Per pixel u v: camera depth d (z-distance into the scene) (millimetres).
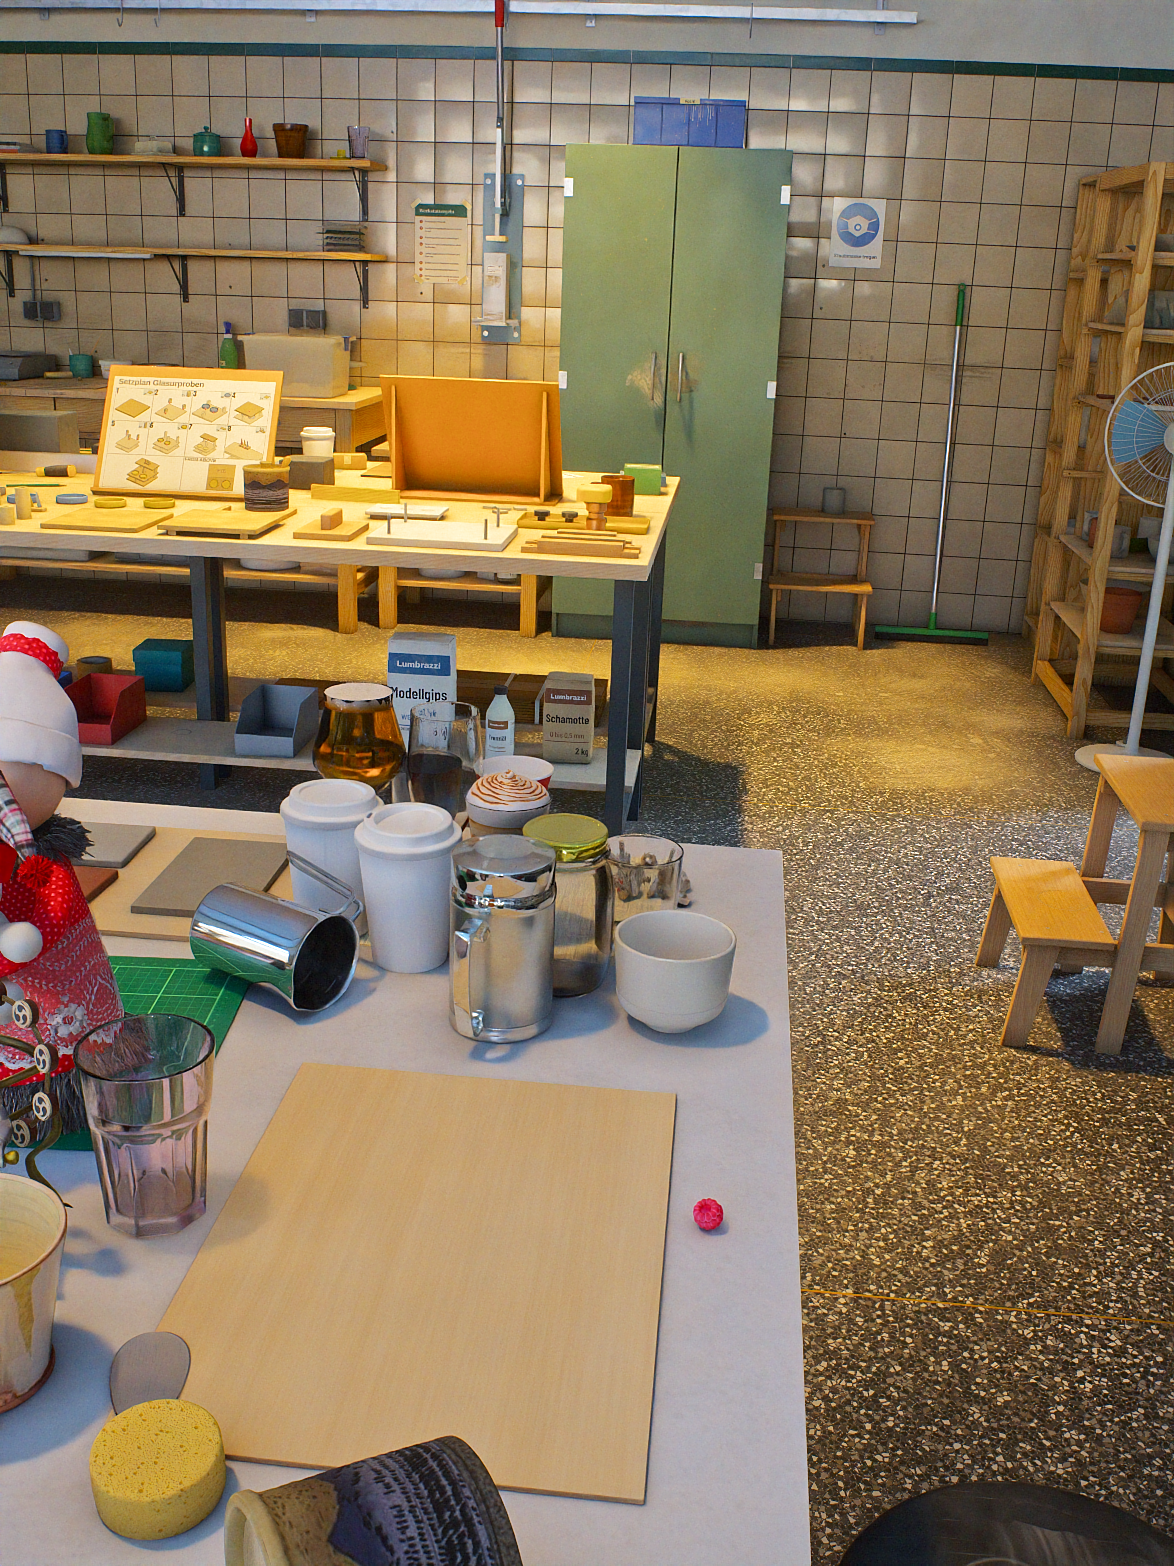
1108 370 5062
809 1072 2702
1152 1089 2682
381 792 4037
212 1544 713
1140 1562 1098
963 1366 1975
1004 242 5654
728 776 4273
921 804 4106
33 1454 762
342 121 5771
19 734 978
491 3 5431
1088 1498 1162
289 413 5473
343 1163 1018
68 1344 842
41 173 5957
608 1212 977
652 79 5601
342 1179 1001
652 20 5534
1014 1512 1142
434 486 3900
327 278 5974
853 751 4542
